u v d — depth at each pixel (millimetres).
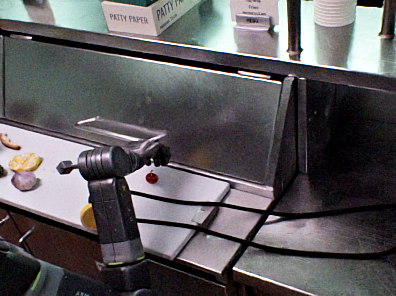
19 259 802
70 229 1345
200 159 1260
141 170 1306
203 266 1085
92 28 1307
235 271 1093
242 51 1136
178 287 1262
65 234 1356
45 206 1246
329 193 1227
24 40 1419
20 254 809
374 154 1312
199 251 1116
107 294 934
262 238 1147
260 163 1190
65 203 1246
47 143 1437
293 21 1055
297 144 1240
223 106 1195
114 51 1697
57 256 1480
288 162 1222
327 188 1240
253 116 1167
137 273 998
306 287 1039
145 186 1260
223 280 1119
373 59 1052
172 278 1245
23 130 1498
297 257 1097
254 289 1222
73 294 882
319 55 1087
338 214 1175
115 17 1250
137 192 1233
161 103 1270
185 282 1228
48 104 1439
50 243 1441
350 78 1045
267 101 1143
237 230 1149
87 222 1149
